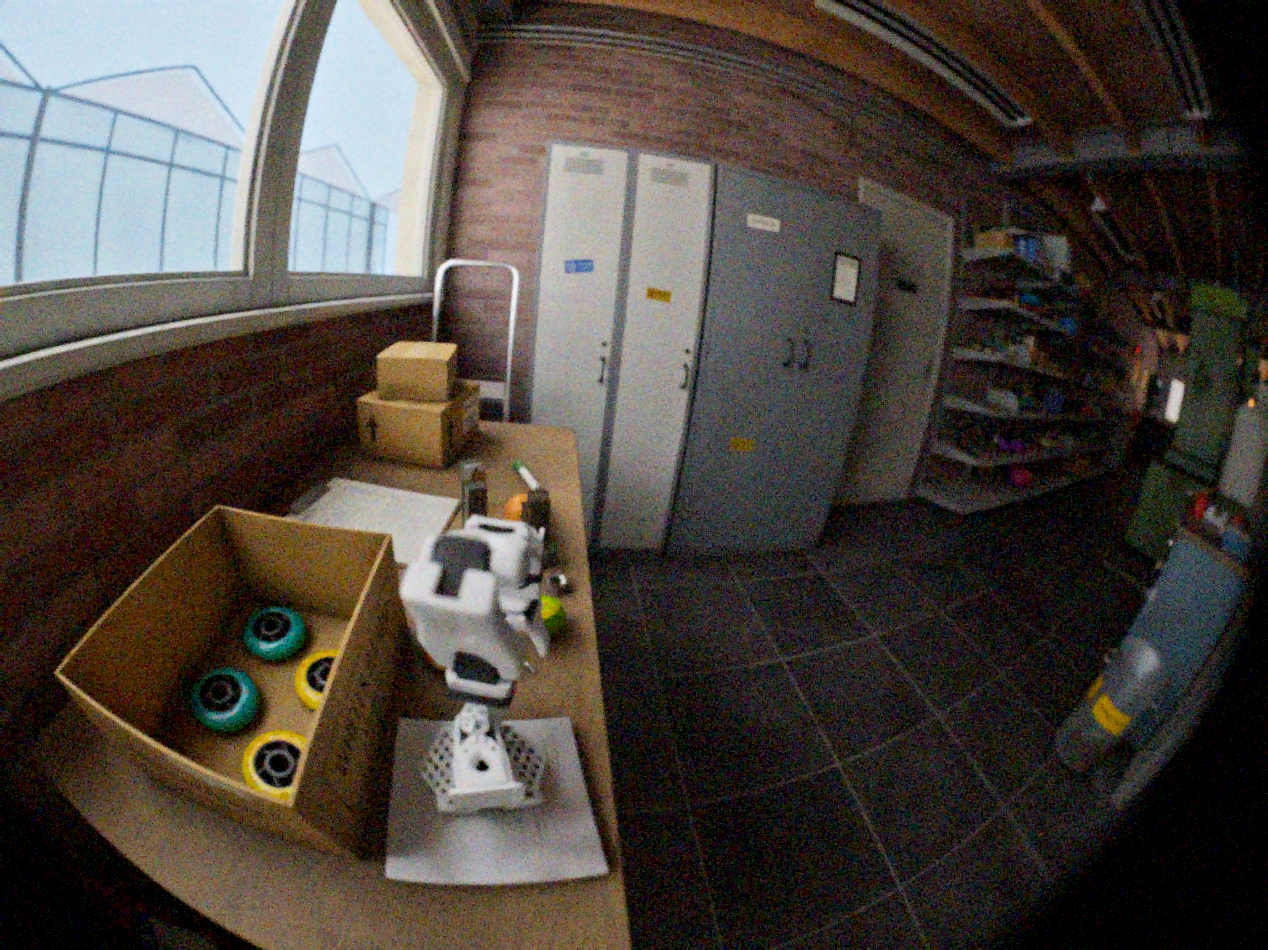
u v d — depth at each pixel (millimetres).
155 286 376
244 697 225
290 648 313
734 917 288
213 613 295
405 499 712
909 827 360
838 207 1487
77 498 218
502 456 972
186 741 153
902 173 1864
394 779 210
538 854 164
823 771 667
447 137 1646
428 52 1212
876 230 1512
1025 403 1836
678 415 1664
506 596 356
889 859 292
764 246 1521
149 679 161
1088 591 838
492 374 2060
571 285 1533
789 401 1674
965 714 649
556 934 96
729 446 1706
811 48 1462
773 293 1566
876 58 1455
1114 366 2175
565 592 522
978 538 1730
